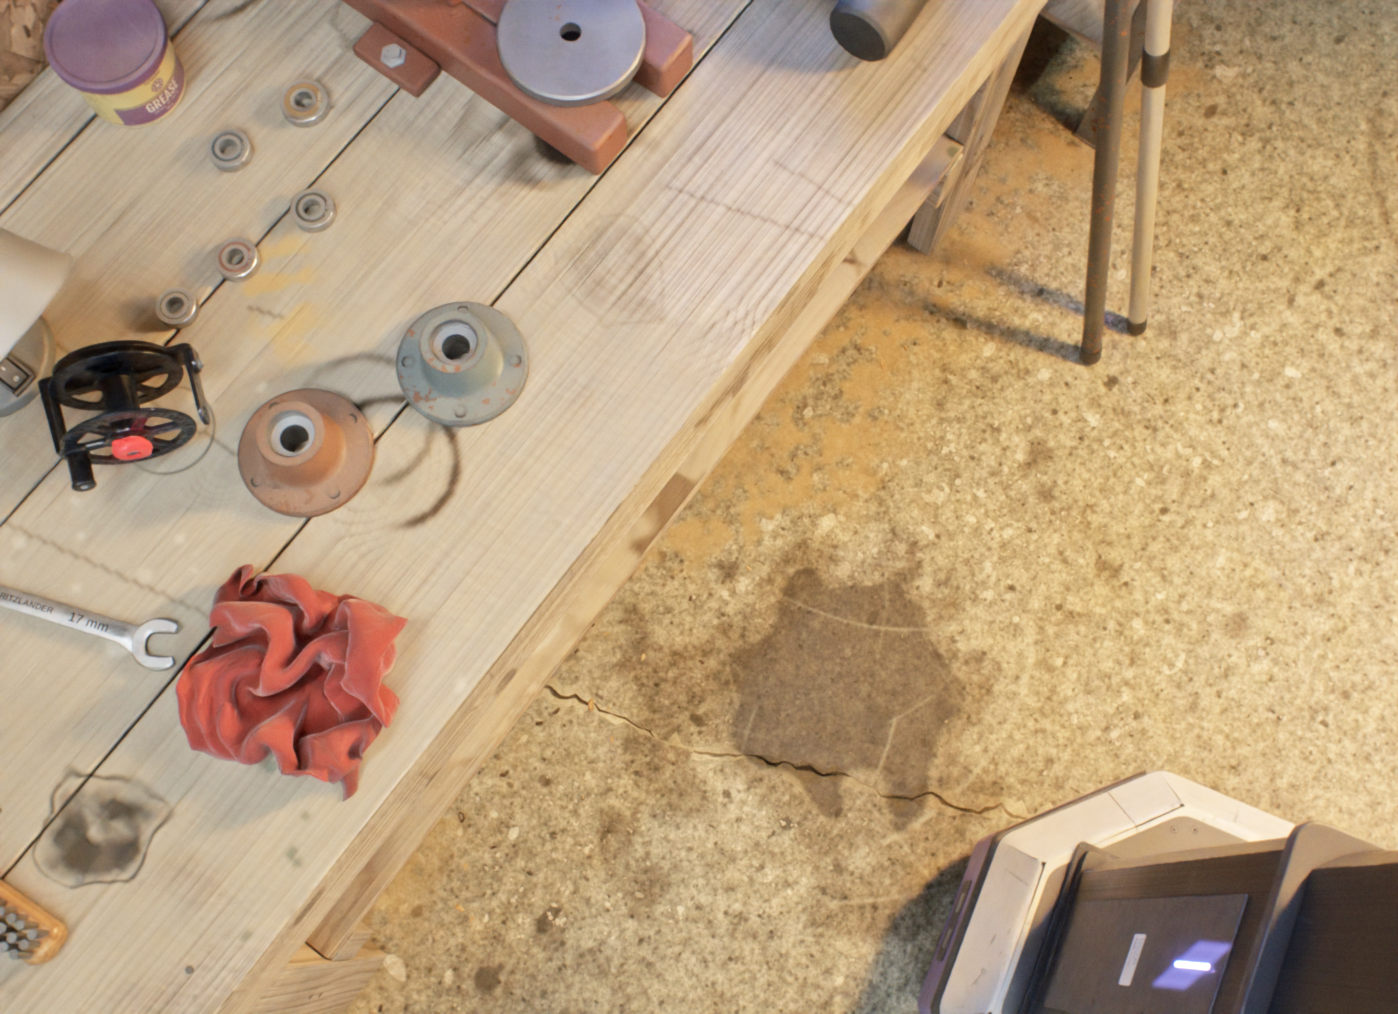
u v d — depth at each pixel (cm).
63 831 103.8
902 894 179.9
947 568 190.8
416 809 151.9
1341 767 185.2
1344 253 203.7
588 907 178.7
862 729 185.1
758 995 176.5
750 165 118.6
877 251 169.4
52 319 113.9
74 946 101.9
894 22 116.6
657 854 180.5
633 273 115.9
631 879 179.7
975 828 182.2
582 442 112.2
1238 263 202.9
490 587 109.1
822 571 190.3
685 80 120.6
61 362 104.1
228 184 117.2
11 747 105.3
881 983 177.2
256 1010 132.8
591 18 114.9
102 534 109.5
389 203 117.0
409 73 118.5
